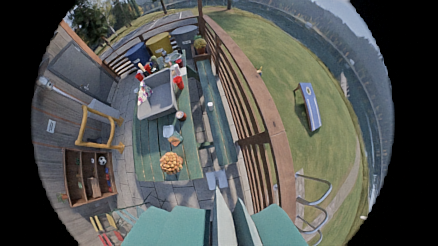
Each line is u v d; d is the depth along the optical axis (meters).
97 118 1.071
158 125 0.790
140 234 0.117
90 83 0.994
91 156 0.880
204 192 1.219
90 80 0.976
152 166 0.676
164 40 1.399
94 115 0.970
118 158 1.364
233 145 1.019
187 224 0.216
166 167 0.490
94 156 0.888
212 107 1.103
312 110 1.404
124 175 1.255
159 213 0.276
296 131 1.452
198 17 1.350
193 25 1.444
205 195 1.202
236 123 1.349
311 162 1.219
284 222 0.165
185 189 1.235
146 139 0.752
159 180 0.639
